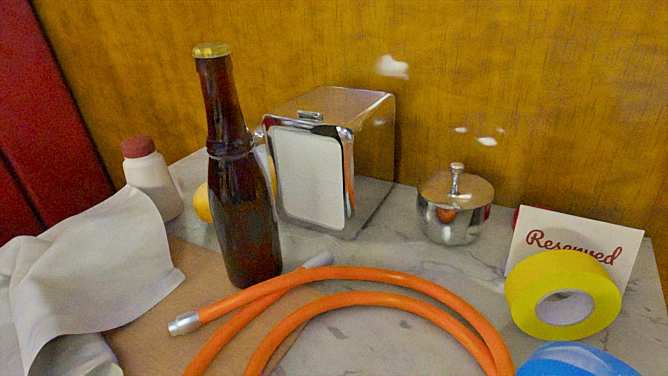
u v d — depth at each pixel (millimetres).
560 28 394
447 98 483
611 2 366
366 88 530
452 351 332
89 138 932
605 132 419
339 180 431
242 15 570
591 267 299
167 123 776
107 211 464
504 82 443
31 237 423
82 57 807
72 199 915
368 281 407
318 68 551
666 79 374
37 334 295
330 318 368
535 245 384
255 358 315
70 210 914
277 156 459
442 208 415
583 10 379
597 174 443
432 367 320
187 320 345
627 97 395
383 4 467
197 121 730
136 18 678
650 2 353
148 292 397
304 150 434
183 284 409
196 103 707
